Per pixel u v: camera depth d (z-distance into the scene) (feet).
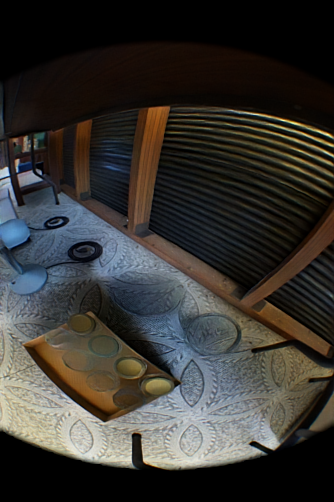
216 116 0.962
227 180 1.437
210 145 1.269
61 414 0.538
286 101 0.258
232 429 0.507
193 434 0.499
